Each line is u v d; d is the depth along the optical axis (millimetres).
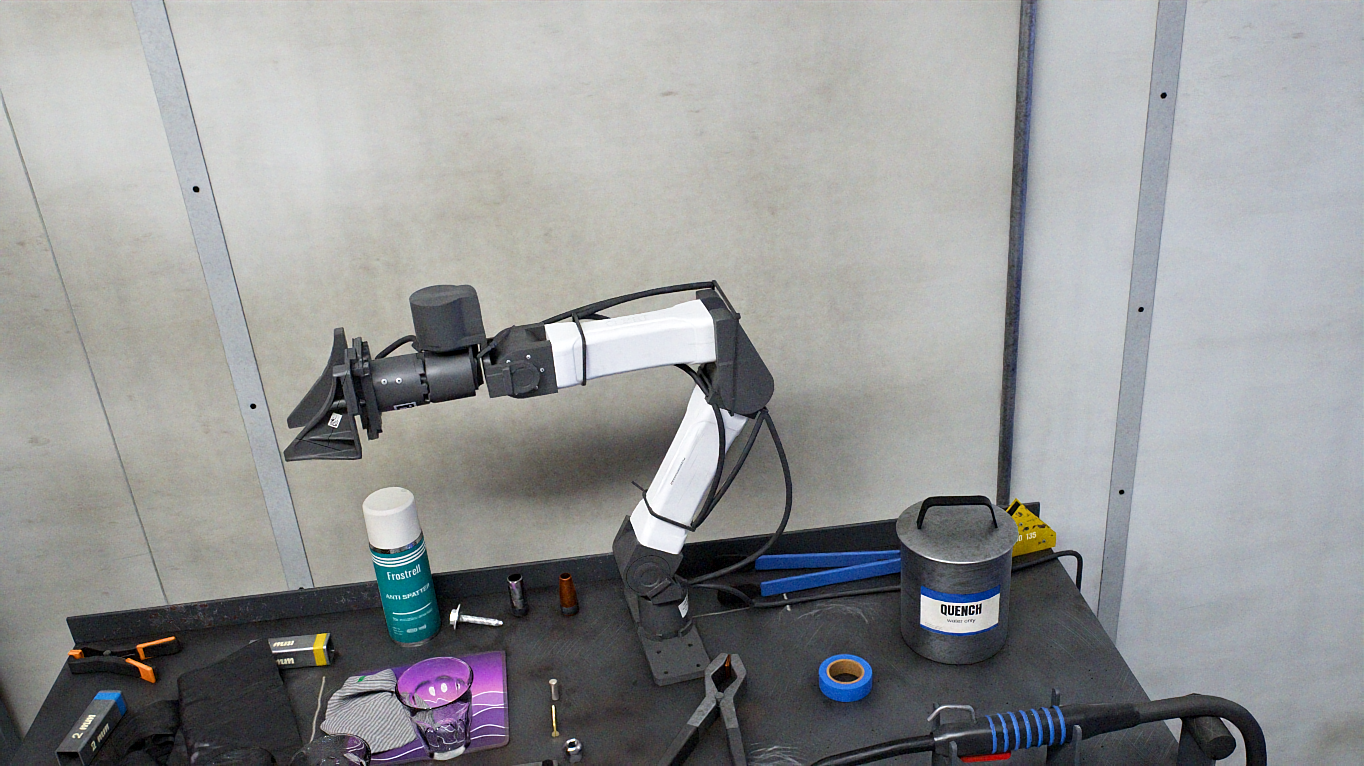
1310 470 1863
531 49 1459
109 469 1644
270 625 1607
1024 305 1684
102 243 1507
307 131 1473
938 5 1488
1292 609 1984
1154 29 1531
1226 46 1551
